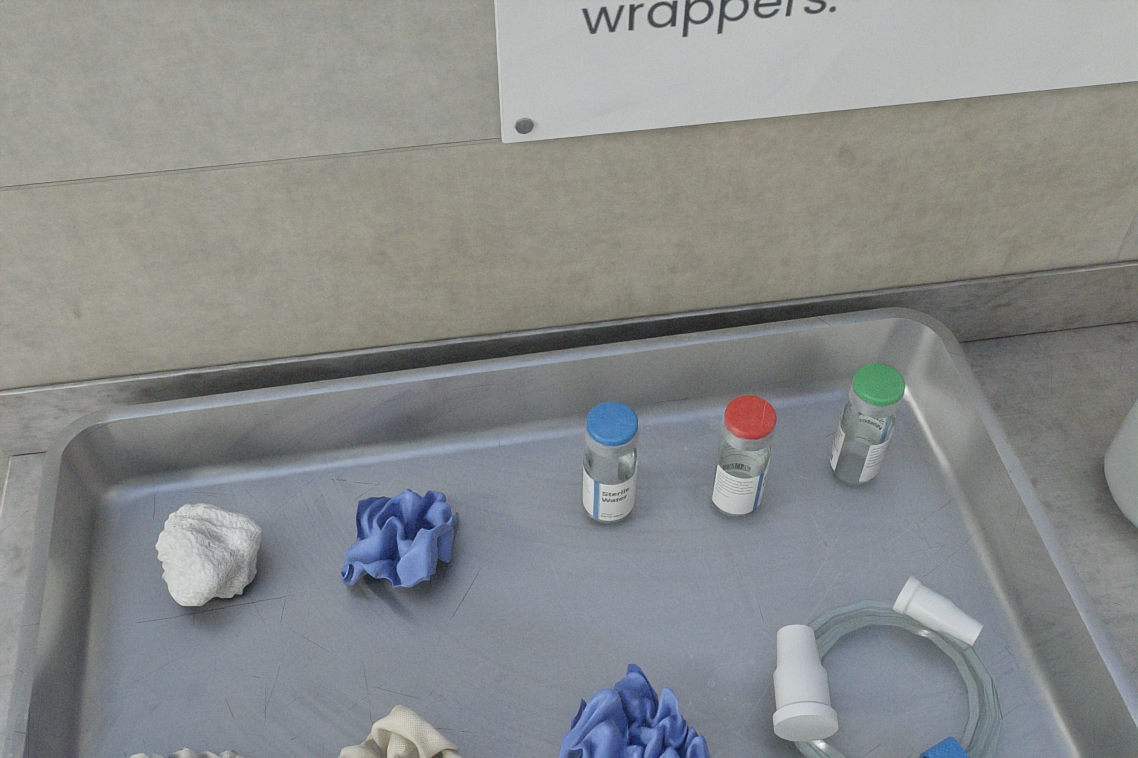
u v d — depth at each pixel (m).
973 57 0.426
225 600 0.462
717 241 0.481
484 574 0.469
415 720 0.400
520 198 0.448
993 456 0.463
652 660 0.445
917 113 0.446
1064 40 0.426
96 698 0.435
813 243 0.491
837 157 0.457
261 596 0.463
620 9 0.389
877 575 0.469
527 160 0.435
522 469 0.502
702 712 0.432
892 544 0.478
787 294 0.512
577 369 0.495
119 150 0.404
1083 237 0.513
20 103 0.385
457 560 0.473
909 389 0.524
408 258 0.462
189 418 0.477
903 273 0.513
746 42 0.406
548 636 0.452
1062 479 0.500
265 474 0.500
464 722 0.429
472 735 0.426
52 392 0.483
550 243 0.468
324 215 0.440
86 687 0.436
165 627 0.454
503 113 0.413
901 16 0.408
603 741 0.394
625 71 0.408
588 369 0.496
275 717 0.431
